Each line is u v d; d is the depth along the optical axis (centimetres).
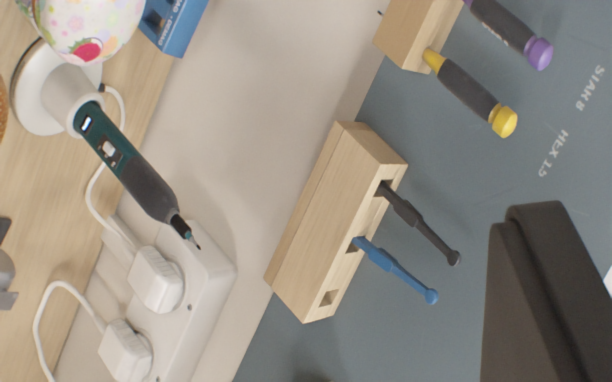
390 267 65.1
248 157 78.0
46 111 71.0
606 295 7.6
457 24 64.3
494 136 63.2
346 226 65.1
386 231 68.5
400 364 68.4
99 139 67.4
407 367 68.0
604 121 58.8
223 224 79.9
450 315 65.8
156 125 83.9
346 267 68.4
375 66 70.4
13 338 85.1
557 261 8.0
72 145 77.3
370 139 66.4
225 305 80.3
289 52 74.9
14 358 86.9
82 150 78.6
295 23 74.5
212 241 80.2
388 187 66.1
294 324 73.8
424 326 67.0
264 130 76.8
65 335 91.3
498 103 60.2
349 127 65.7
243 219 78.6
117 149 66.5
